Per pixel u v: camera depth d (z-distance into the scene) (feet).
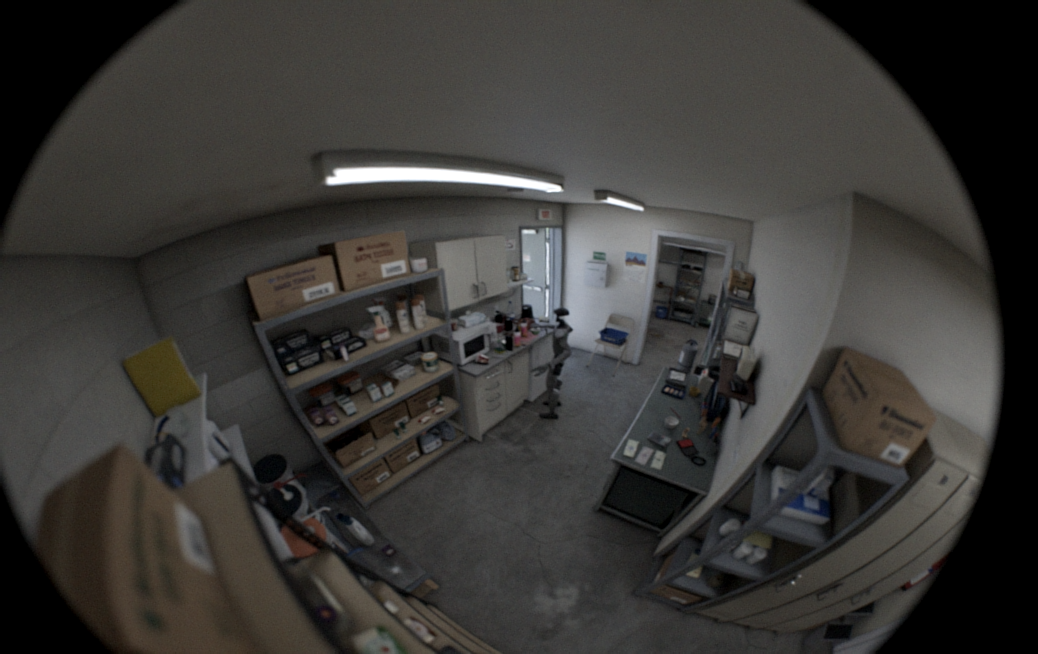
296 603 0.558
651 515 5.217
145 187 0.697
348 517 4.288
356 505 5.370
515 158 2.852
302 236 4.753
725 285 7.413
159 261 2.638
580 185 5.223
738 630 2.097
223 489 0.981
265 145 1.118
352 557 4.151
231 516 0.846
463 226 7.876
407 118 1.338
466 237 7.376
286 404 5.605
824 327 1.710
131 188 0.574
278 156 1.412
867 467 0.850
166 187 0.908
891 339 0.991
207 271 3.501
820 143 0.535
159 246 2.479
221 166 1.117
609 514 6.102
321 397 5.832
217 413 4.295
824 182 1.042
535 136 1.940
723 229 7.633
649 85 0.761
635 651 2.587
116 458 0.383
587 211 10.855
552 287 13.597
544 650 3.020
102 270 1.161
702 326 16.850
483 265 7.635
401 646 1.060
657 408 6.339
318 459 6.599
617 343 11.621
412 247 6.784
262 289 3.589
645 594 3.692
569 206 11.238
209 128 0.583
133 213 0.895
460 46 0.564
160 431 1.690
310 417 5.655
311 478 5.997
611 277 11.706
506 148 2.371
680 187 3.811
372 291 5.027
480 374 7.544
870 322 1.183
